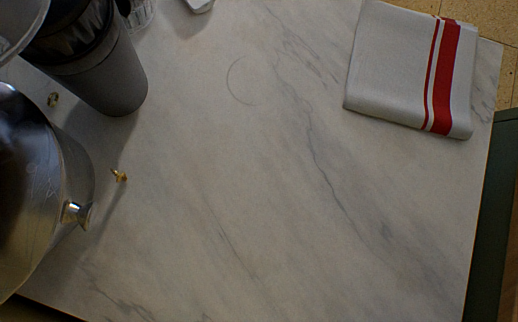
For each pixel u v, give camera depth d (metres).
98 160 0.397
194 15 0.443
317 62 0.434
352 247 0.385
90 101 0.318
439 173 0.407
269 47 0.436
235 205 0.391
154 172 0.396
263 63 0.431
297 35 0.441
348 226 0.390
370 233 0.389
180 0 0.447
